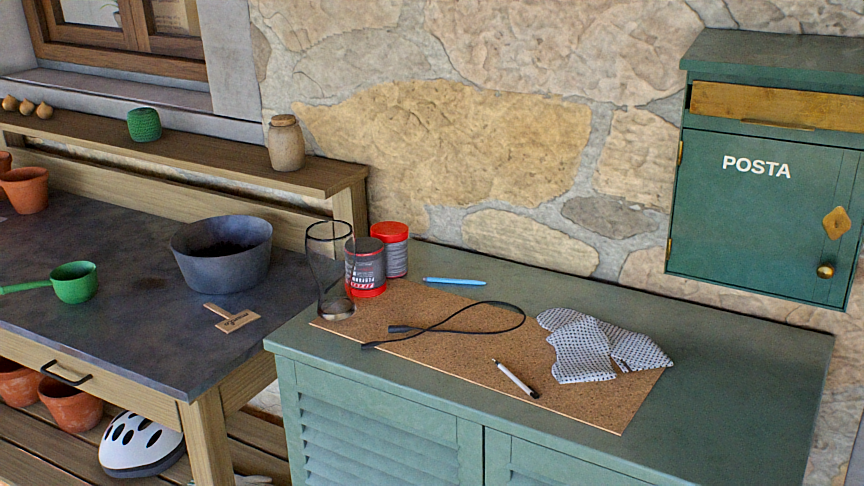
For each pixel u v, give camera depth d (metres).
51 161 2.225
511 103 1.501
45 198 2.119
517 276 1.566
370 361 1.313
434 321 1.417
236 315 1.589
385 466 1.362
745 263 1.268
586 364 1.272
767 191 1.206
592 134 1.448
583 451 1.111
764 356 1.295
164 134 1.972
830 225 1.178
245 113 1.875
